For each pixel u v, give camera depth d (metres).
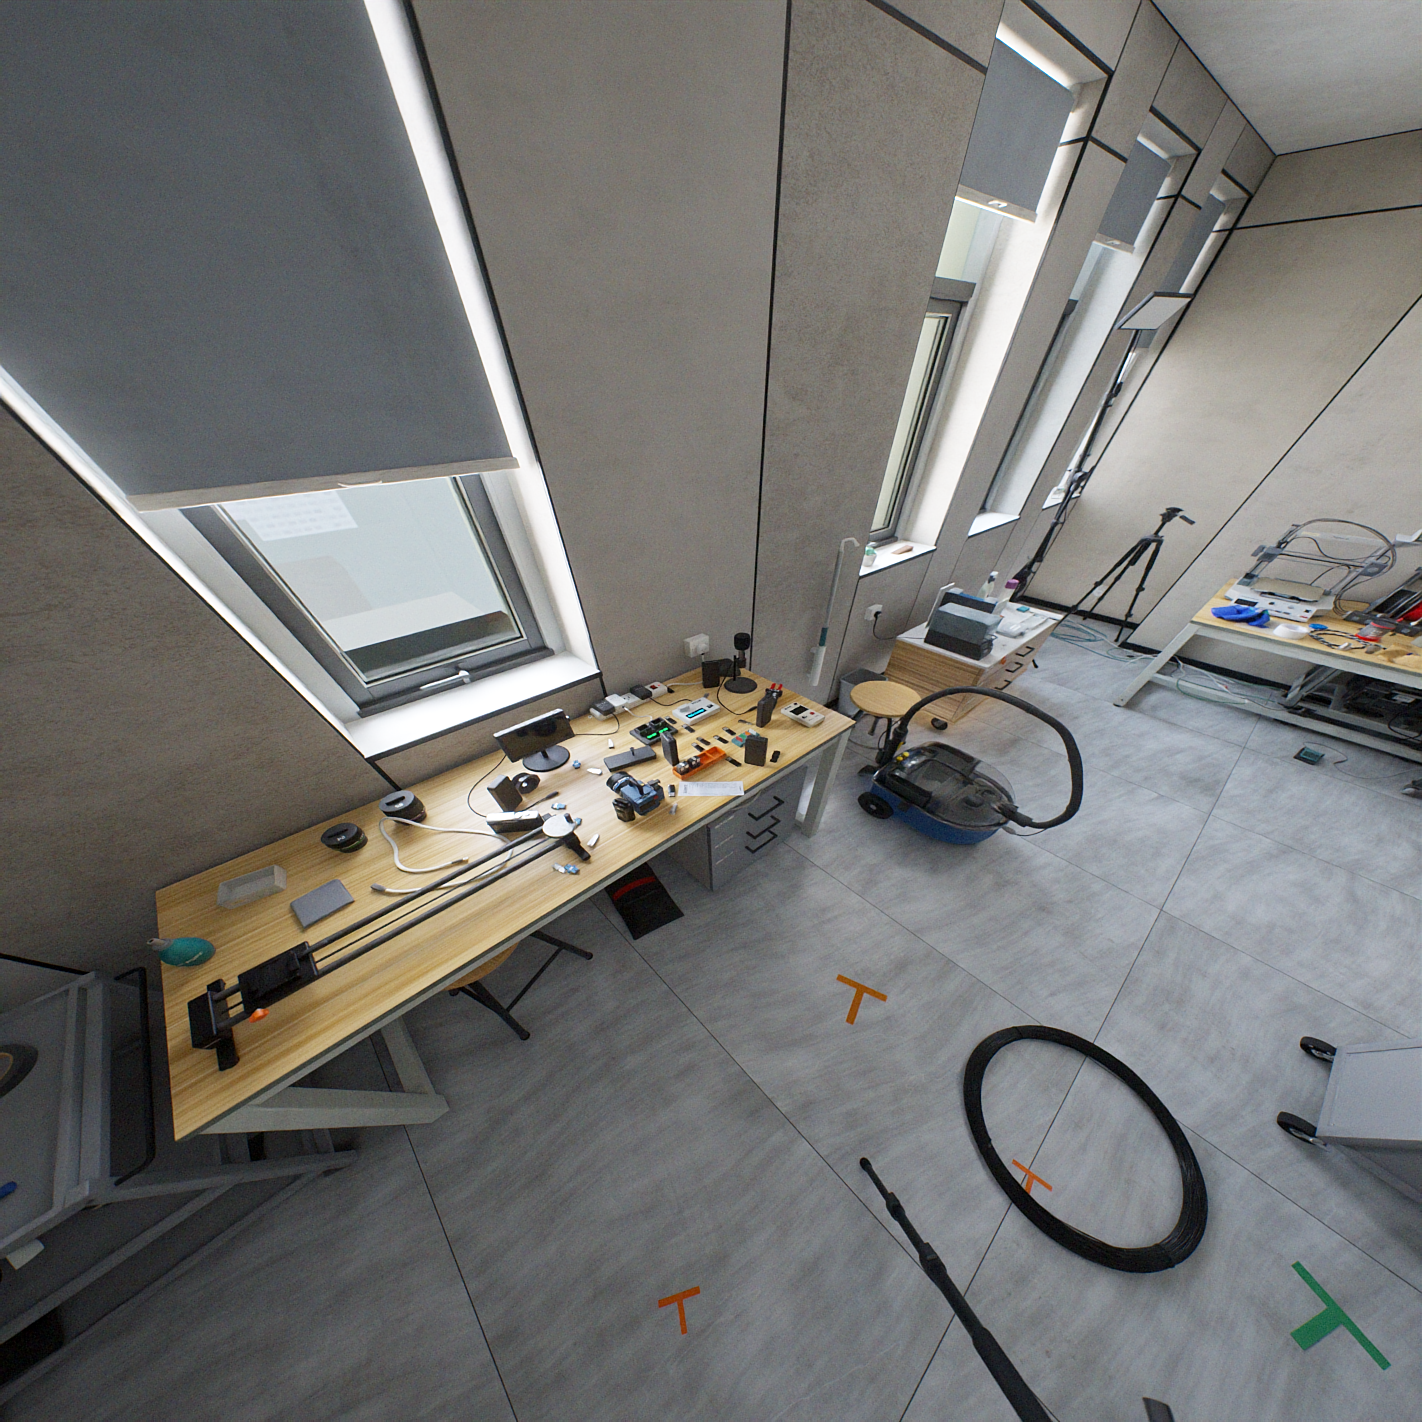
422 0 0.588
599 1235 1.125
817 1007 1.523
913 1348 0.994
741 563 1.586
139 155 0.573
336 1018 0.818
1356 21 1.348
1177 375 2.798
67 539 0.667
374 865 1.069
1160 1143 1.253
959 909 1.794
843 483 1.669
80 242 0.582
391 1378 0.968
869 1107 1.317
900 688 2.307
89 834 0.894
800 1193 1.181
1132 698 2.919
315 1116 0.897
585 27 0.682
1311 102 1.767
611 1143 1.259
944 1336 1.006
